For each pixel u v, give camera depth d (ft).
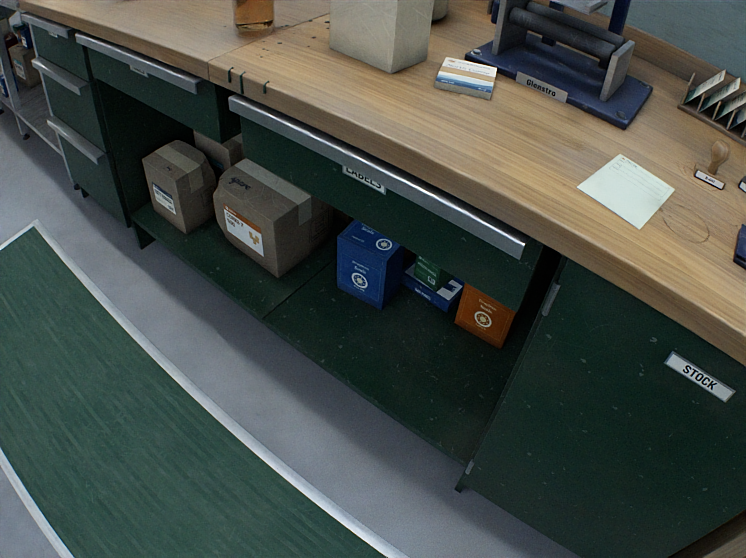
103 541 3.422
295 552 3.585
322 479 4.027
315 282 4.710
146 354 4.662
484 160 2.118
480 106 2.431
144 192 5.208
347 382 4.069
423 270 4.534
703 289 1.712
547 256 2.431
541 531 3.436
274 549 3.588
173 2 3.408
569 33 2.466
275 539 3.644
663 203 2.043
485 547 3.697
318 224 4.787
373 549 3.650
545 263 2.482
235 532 3.646
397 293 4.685
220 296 5.210
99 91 4.119
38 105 6.707
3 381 4.247
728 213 2.058
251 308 4.467
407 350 4.285
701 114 2.673
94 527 3.486
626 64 2.592
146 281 5.272
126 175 4.891
